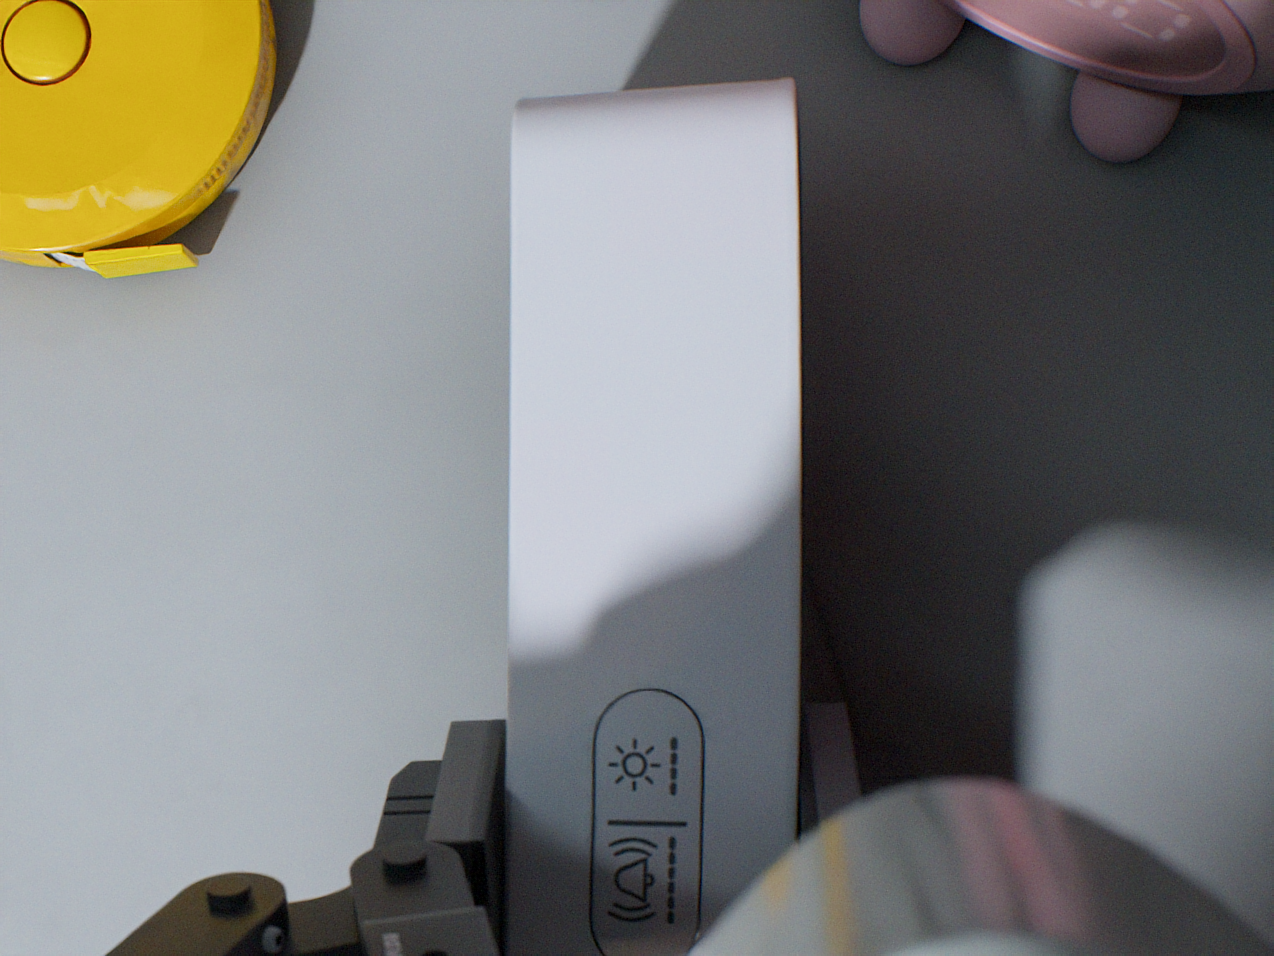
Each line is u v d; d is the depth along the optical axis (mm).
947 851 98
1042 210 327
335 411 350
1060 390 326
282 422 351
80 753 357
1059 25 300
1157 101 314
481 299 345
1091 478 325
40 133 344
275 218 352
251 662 352
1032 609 327
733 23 337
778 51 336
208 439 354
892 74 332
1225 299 321
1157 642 323
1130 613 324
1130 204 324
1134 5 279
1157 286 323
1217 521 321
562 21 343
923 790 104
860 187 333
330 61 351
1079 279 326
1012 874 95
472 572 345
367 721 348
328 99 351
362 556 348
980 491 329
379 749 347
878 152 333
